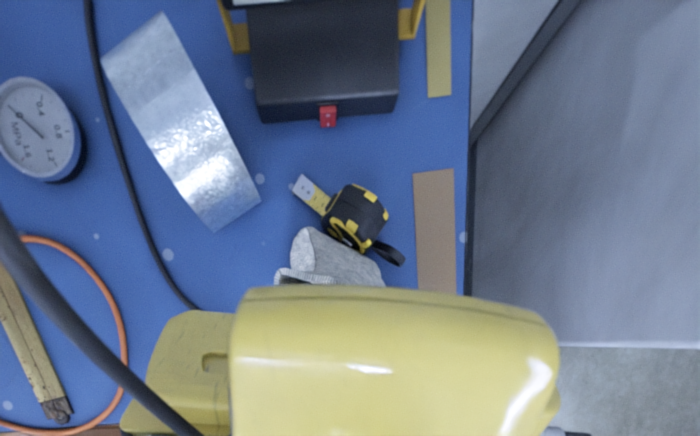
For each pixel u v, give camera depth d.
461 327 0.060
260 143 0.358
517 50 0.618
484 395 0.064
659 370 1.223
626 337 0.496
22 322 0.400
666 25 0.410
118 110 0.349
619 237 0.495
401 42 0.337
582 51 0.536
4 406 0.431
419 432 0.068
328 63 0.315
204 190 0.281
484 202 0.881
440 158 0.364
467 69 0.343
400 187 0.371
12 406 0.431
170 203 0.372
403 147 0.361
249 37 0.311
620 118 0.479
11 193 0.368
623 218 0.486
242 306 0.062
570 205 0.585
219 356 0.164
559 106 0.594
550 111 0.617
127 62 0.238
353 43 0.312
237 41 0.320
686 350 1.205
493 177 0.828
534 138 0.666
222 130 0.255
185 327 0.174
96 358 0.080
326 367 0.061
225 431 0.148
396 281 0.396
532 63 0.646
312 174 0.366
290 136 0.357
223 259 0.388
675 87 0.405
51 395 0.423
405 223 0.380
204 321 0.178
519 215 0.734
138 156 0.360
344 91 0.321
